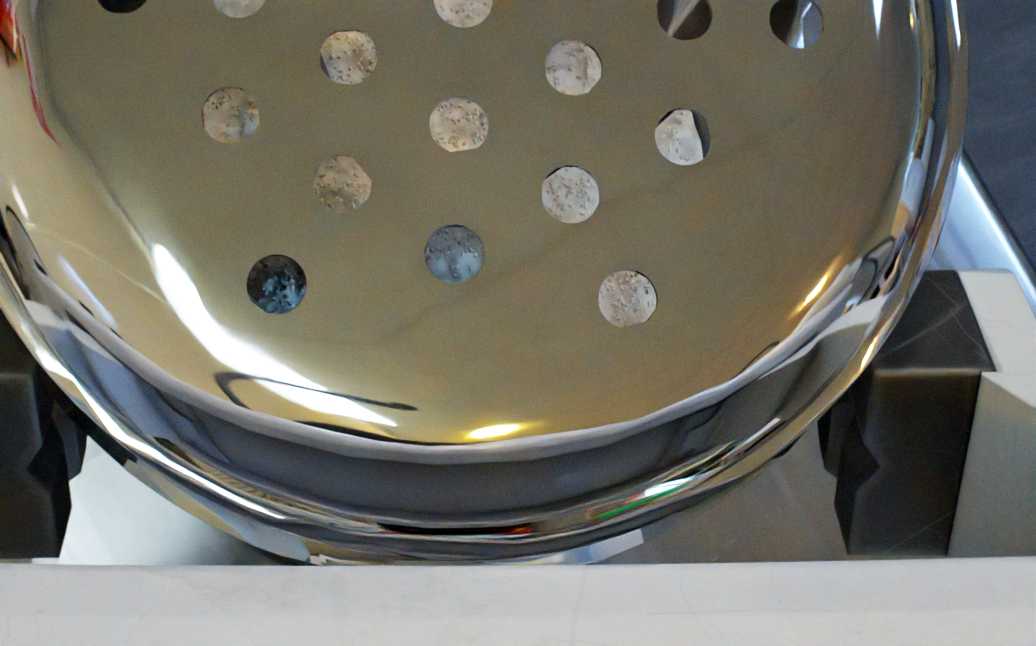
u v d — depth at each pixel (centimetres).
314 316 12.5
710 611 10.3
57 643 10.0
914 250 13.5
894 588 10.6
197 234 12.6
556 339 12.7
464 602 10.4
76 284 12.6
